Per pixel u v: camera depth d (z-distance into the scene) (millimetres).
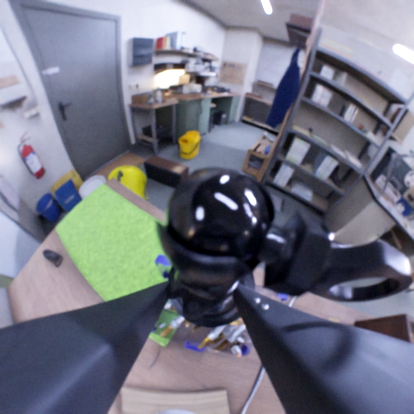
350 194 1160
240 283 113
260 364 163
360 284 964
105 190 391
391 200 749
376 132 741
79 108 899
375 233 864
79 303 179
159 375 129
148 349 165
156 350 168
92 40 441
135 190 998
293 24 387
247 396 106
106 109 1238
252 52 1920
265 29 1343
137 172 1157
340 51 377
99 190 387
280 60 2097
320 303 251
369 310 719
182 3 646
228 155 2145
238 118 3388
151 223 345
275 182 1656
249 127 3285
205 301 79
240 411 80
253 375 144
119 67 959
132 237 311
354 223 995
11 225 365
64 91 602
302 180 1676
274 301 64
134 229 326
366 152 950
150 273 267
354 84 604
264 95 3030
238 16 1039
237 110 3177
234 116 3208
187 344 173
